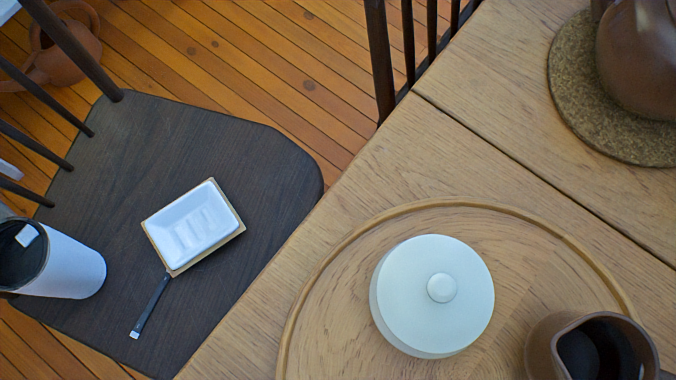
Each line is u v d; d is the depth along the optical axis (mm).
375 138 526
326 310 448
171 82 1391
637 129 513
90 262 736
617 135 511
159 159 845
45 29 703
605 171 511
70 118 803
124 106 875
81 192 831
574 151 518
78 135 861
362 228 462
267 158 842
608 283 446
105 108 874
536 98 535
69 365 1182
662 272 481
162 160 844
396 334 371
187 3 1464
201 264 793
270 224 809
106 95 858
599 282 450
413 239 391
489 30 560
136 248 802
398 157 519
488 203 467
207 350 469
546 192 506
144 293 782
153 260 796
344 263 459
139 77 1398
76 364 1183
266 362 465
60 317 774
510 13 566
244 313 478
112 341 762
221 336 472
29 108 1377
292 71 1393
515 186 508
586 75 531
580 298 446
